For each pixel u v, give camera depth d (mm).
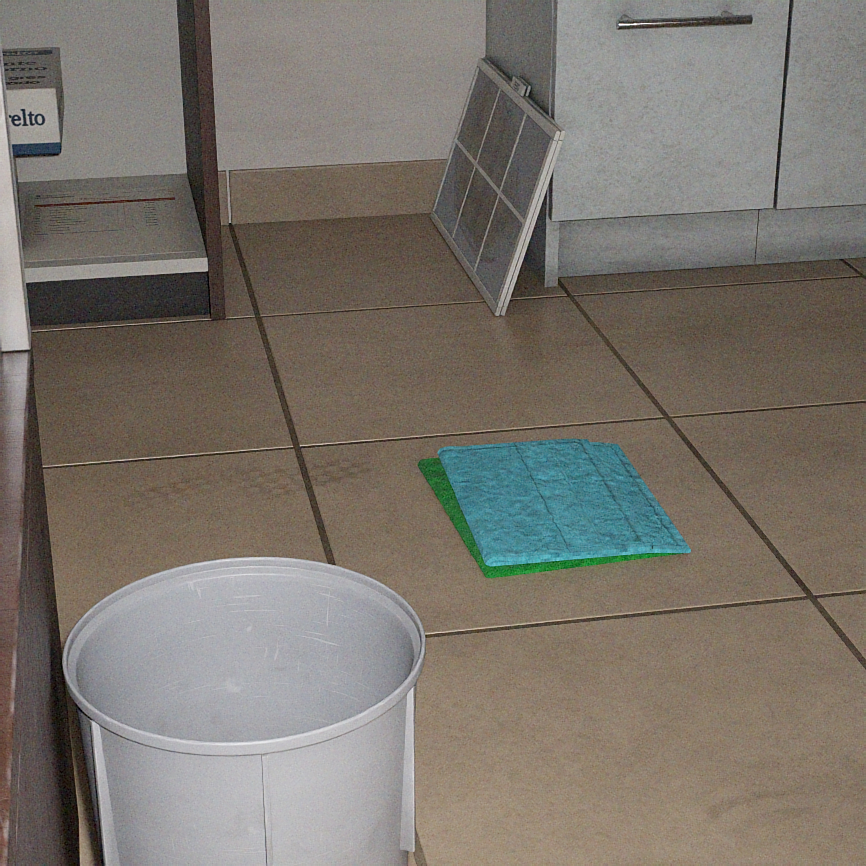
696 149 2196
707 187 2219
